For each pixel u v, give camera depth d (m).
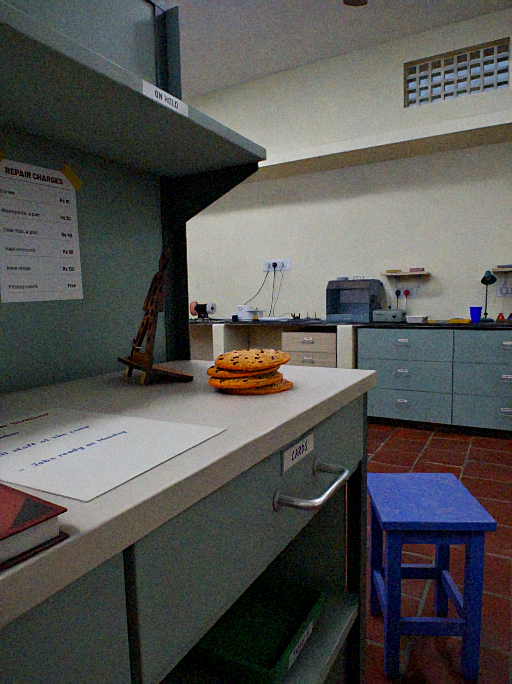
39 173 0.578
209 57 3.830
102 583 0.233
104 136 0.580
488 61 3.385
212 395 0.510
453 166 3.490
